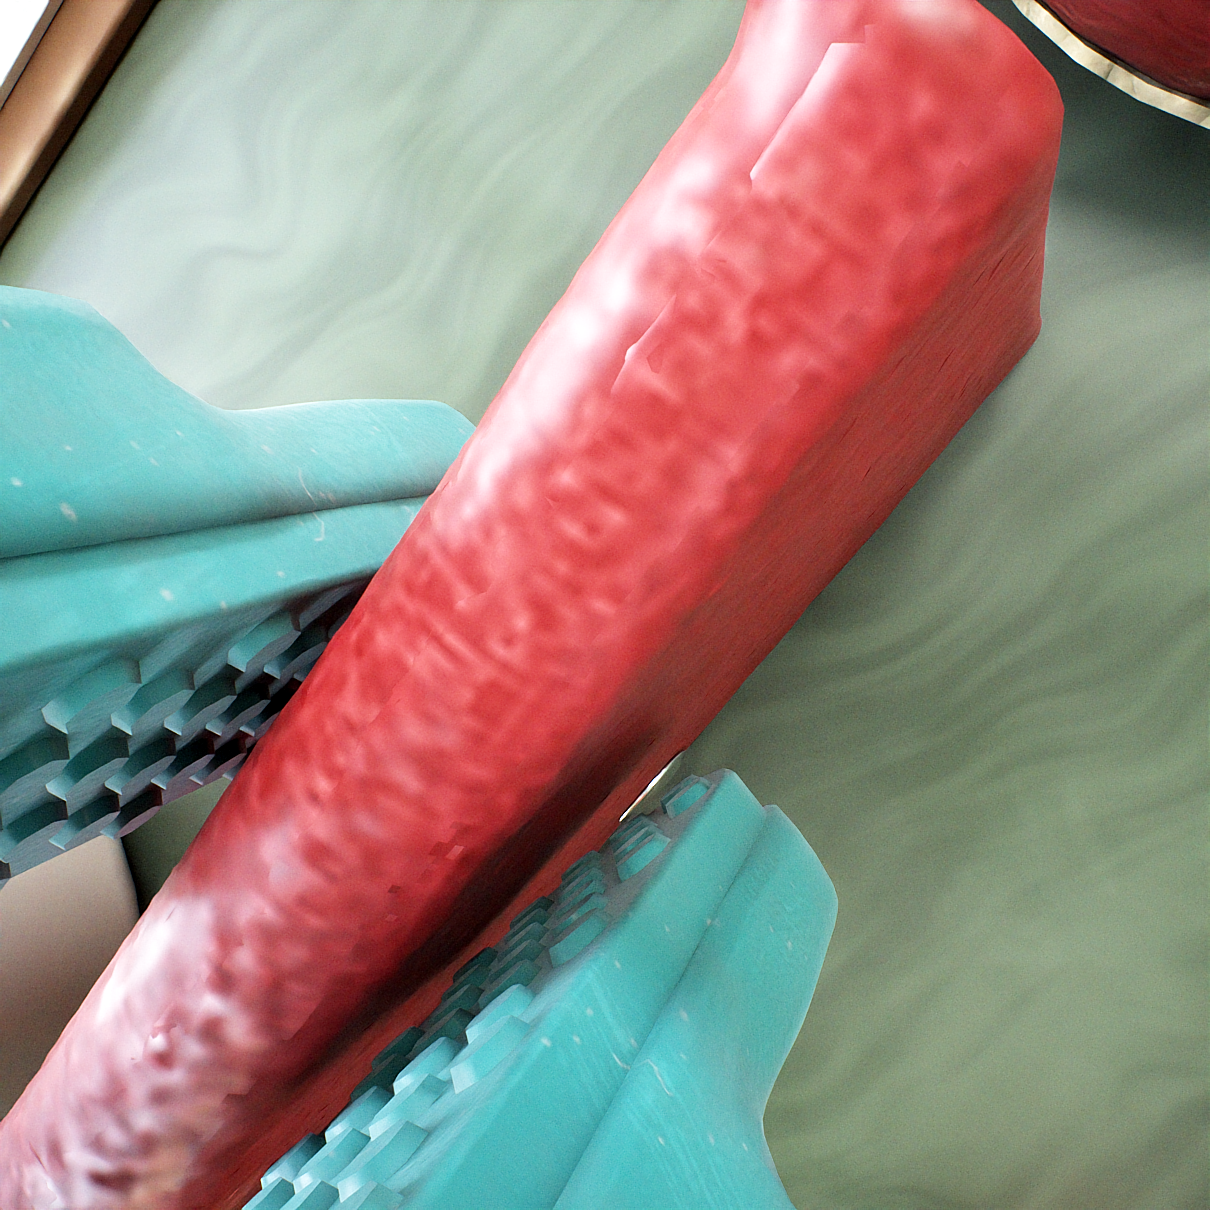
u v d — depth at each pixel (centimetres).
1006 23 8.9
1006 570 9.6
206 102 11.8
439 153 10.9
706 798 5.6
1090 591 9.3
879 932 10.5
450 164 10.9
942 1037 10.4
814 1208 11.2
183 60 11.8
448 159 10.9
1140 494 9.1
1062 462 9.3
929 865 10.2
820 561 7.4
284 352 11.9
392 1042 5.4
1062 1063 10.0
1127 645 9.3
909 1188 10.8
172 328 12.4
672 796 6.3
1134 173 8.8
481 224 10.9
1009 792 9.8
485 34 10.5
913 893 10.3
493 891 5.4
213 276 12.1
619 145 10.2
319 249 11.6
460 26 10.6
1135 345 8.9
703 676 6.2
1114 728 9.4
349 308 11.5
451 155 10.9
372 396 11.6
